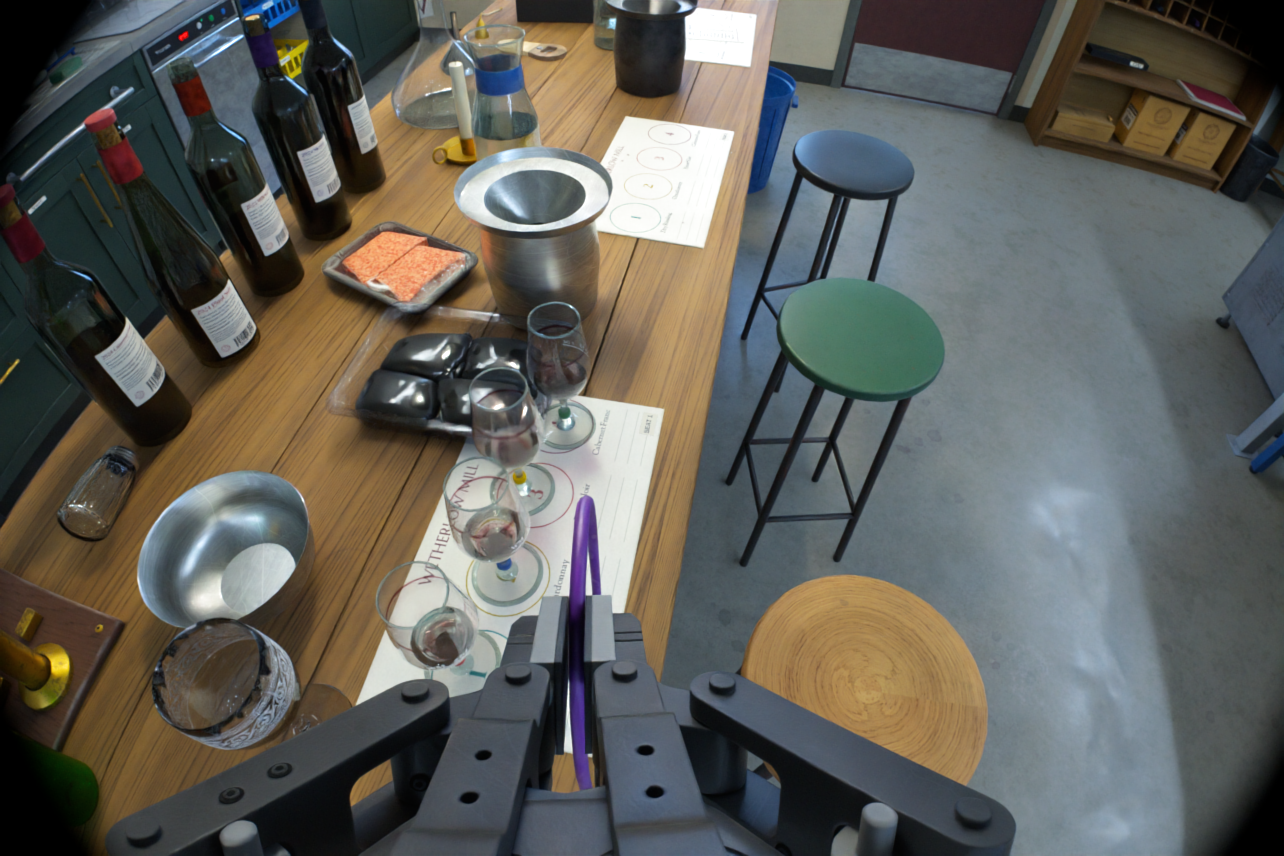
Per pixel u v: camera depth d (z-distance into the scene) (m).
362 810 0.104
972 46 3.194
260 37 0.640
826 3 3.199
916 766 0.091
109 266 1.807
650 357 0.736
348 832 0.091
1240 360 2.290
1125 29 2.903
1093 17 2.698
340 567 0.556
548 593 0.549
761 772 0.805
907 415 2.007
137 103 1.747
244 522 0.557
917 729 0.731
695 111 1.131
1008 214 2.806
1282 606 1.615
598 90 1.170
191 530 0.528
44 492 0.580
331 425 0.653
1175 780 1.326
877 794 0.085
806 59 3.462
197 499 0.524
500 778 0.081
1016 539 1.740
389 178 0.953
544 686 0.114
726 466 1.851
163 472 0.605
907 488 1.832
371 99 3.233
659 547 0.584
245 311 0.688
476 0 3.503
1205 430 2.039
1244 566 1.701
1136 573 1.682
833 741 0.098
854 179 1.498
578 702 0.156
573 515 0.598
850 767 0.092
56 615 0.491
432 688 0.112
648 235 0.880
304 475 0.613
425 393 0.644
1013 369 2.166
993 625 1.578
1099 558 1.709
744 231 2.587
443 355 0.675
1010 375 2.146
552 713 0.119
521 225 0.635
